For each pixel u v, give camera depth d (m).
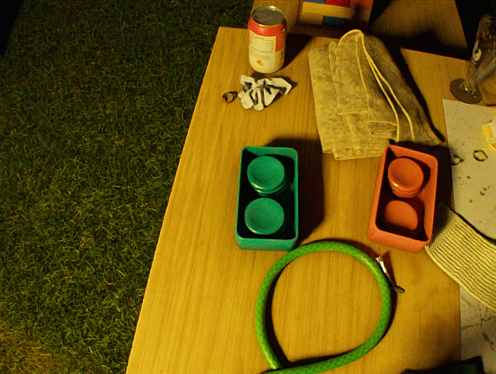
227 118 0.689
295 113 0.693
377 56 0.700
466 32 1.680
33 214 1.273
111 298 1.148
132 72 1.555
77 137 1.410
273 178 0.594
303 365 0.508
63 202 1.293
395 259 0.572
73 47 1.625
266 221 0.563
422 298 0.545
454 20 1.090
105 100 1.490
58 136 1.417
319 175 0.637
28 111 1.473
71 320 1.116
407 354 0.511
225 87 0.722
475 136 0.671
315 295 0.550
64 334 1.092
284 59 0.754
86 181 1.328
